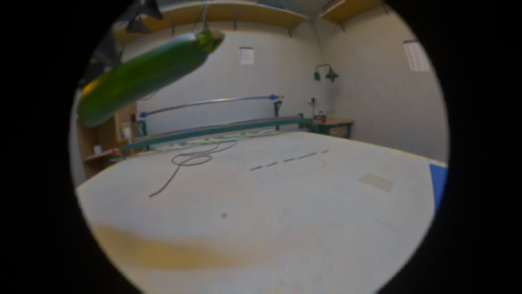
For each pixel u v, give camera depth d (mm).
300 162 328
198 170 332
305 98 1421
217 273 73
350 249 77
